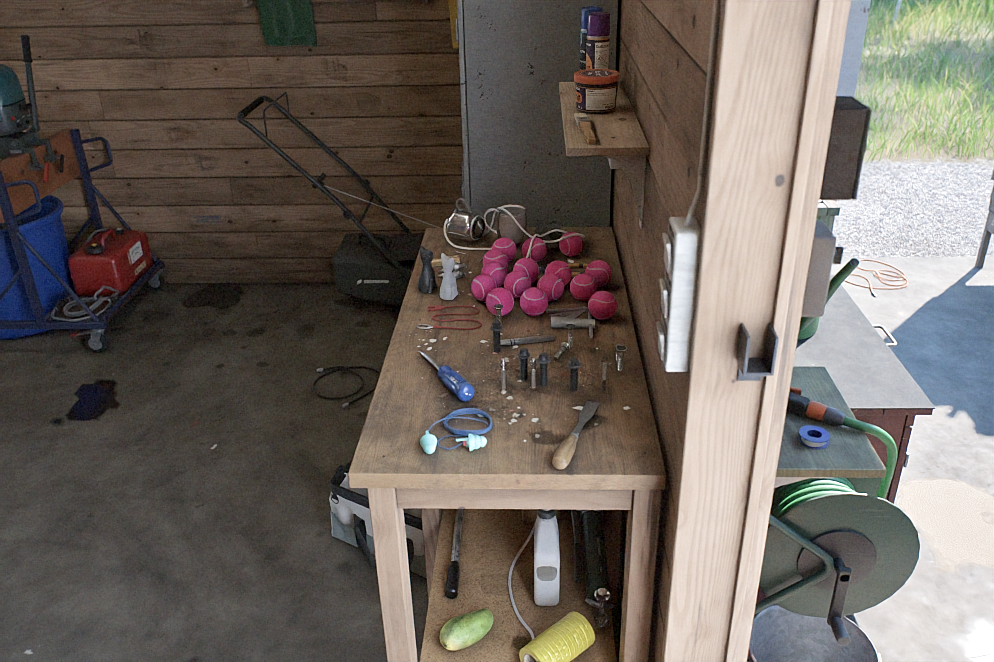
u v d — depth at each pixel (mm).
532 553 2135
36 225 3743
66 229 4280
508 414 1641
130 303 4197
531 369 1791
